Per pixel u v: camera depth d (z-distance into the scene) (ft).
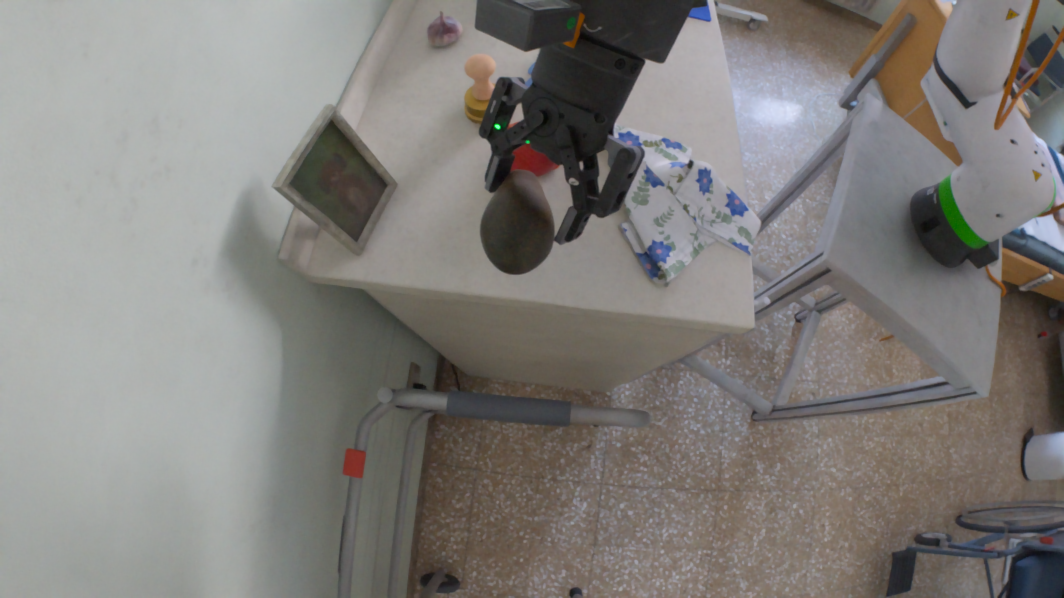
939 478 4.092
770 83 5.873
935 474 4.111
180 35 0.722
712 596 3.756
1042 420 4.292
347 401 2.190
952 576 3.639
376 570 2.708
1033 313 4.901
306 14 1.237
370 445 2.568
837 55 6.319
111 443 0.693
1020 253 3.564
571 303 1.568
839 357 4.566
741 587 3.780
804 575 3.798
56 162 0.476
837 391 4.441
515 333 2.123
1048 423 4.271
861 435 4.283
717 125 1.852
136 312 0.790
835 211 1.885
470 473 4.107
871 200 1.837
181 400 0.973
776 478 4.142
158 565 0.788
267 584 1.357
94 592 0.524
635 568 3.856
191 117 0.866
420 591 3.715
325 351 1.900
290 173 1.165
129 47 0.576
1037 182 1.039
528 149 1.513
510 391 4.367
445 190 1.694
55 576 0.422
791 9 6.680
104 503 0.638
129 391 0.769
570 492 4.082
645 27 0.725
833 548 3.883
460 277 1.585
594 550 3.909
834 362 4.546
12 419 0.400
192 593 0.907
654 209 1.616
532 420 1.726
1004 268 3.699
